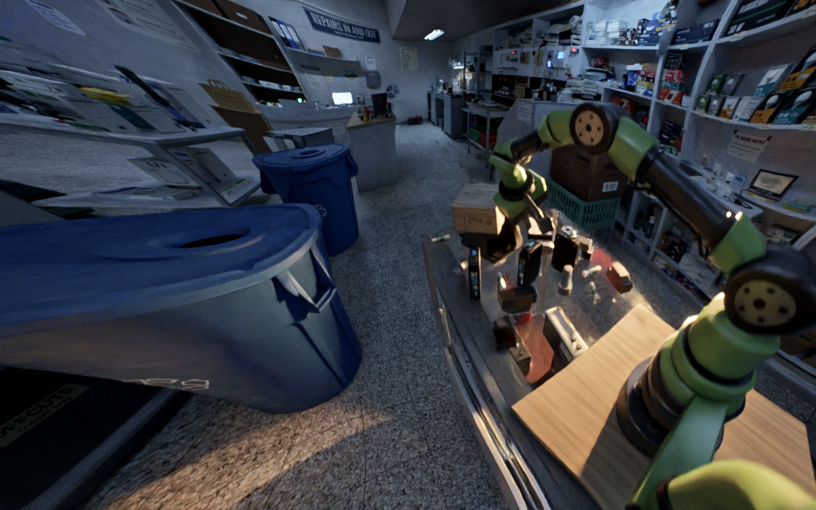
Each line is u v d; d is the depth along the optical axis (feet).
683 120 5.910
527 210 1.825
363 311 5.595
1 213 4.451
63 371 2.394
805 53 4.026
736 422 1.208
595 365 1.534
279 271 2.503
